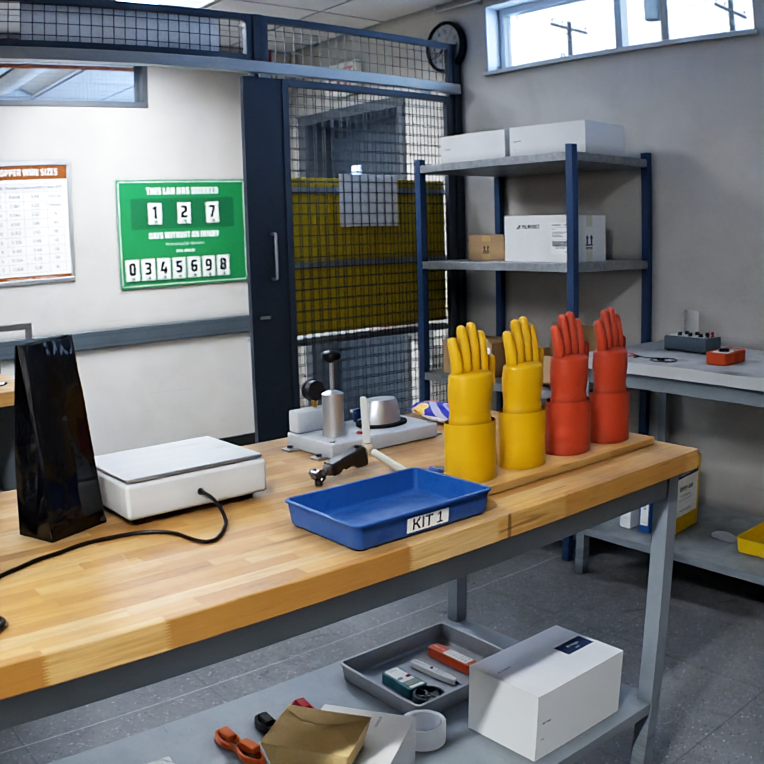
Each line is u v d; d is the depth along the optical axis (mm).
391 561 1316
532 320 4347
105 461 1571
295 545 1353
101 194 4982
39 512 1396
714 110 3360
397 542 1351
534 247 3695
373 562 1294
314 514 1383
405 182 4377
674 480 1854
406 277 4439
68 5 3187
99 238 5015
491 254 3980
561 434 1756
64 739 2363
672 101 3511
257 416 3927
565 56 4023
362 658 2189
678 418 3747
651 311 3772
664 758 2159
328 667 2224
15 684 973
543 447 1700
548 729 1763
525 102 4156
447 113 4376
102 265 5052
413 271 4463
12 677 970
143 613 1110
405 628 3067
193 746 1861
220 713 2003
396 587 1379
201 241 5417
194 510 1545
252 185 3749
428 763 1773
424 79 4337
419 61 4690
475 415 1577
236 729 1932
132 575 1242
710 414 3613
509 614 3141
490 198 4445
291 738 1574
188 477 1507
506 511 1481
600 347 1827
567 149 3319
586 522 1673
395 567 1323
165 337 5342
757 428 3438
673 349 3383
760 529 3183
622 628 2963
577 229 3378
